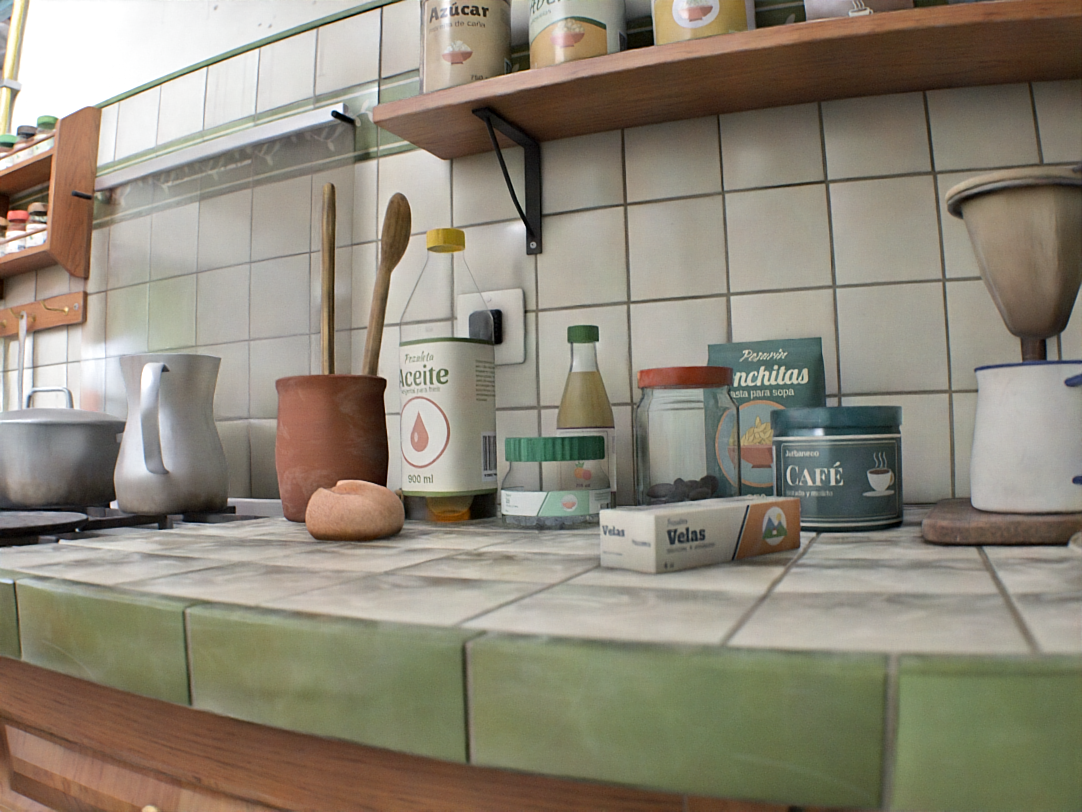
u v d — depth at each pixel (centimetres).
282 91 111.4
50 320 129.9
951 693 24.1
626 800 30.1
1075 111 72.1
